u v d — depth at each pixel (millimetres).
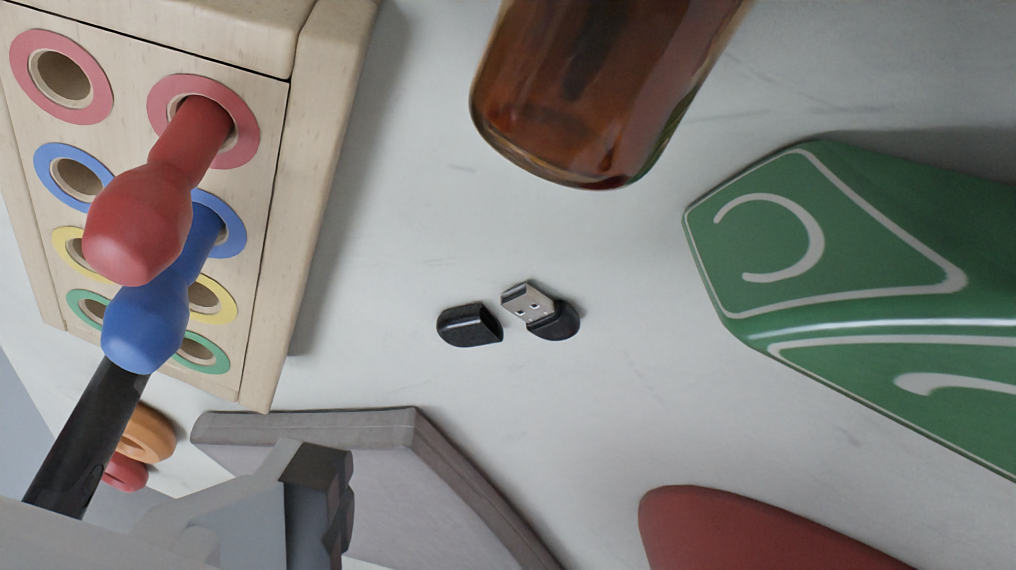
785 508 209
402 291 214
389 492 284
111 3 138
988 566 190
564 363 209
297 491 97
